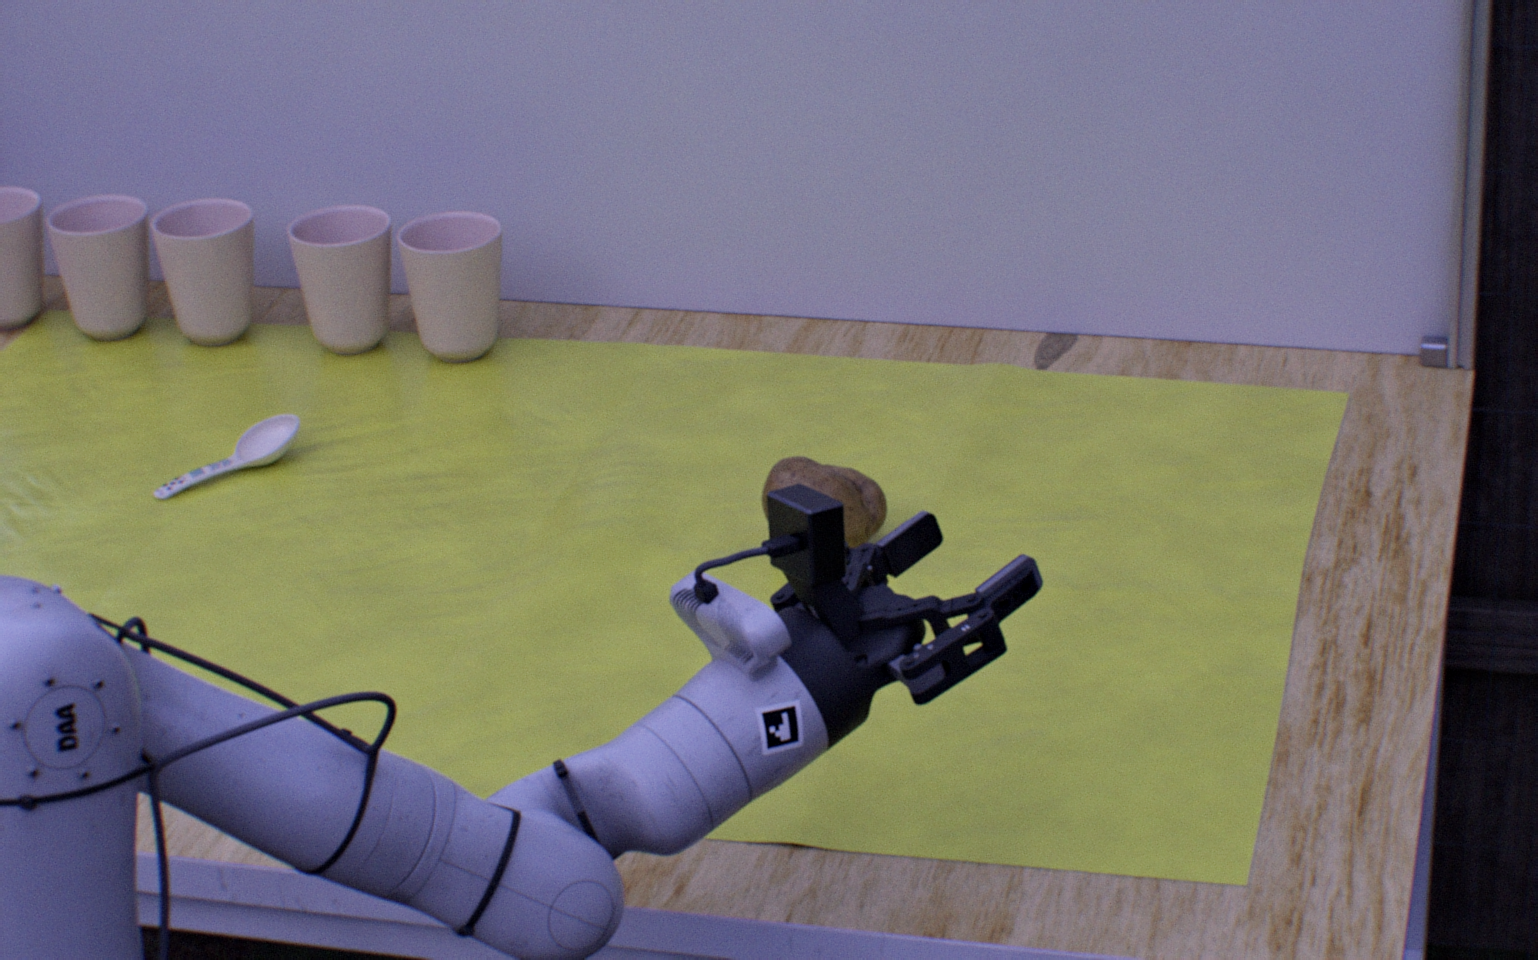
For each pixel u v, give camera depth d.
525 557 2.148
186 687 1.523
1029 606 2.062
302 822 1.524
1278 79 2.304
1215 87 2.318
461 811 1.577
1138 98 2.337
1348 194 2.331
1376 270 2.352
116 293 2.474
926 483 2.218
